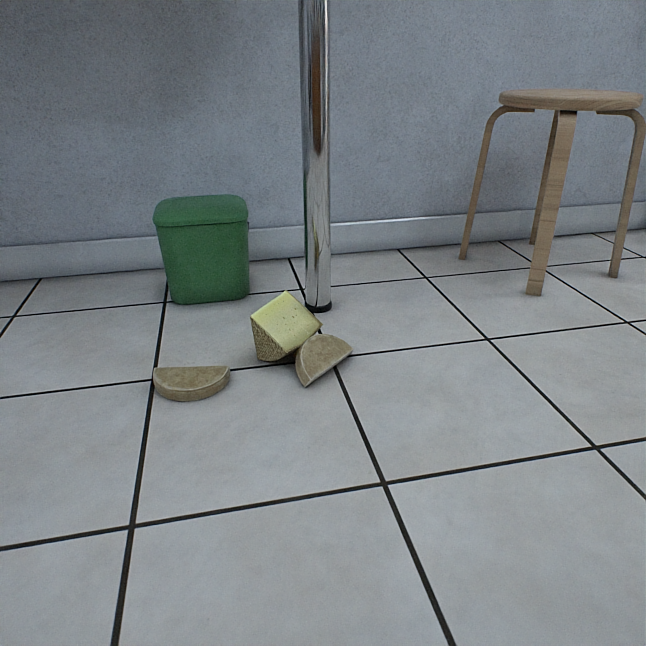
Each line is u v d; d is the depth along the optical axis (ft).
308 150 3.351
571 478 2.373
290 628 1.763
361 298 4.121
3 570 1.969
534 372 3.157
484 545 2.054
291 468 2.442
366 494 2.295
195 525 2.151
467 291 4.227
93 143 4.156
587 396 2.934
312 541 2.077
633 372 3.150
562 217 5.365
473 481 2.360
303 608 1.827
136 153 4.258
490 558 2.001
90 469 2.445
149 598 1.864
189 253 3.816
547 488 2.319
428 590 1.886
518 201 5.220
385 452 2.535
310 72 3.126
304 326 3.280
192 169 4.410
